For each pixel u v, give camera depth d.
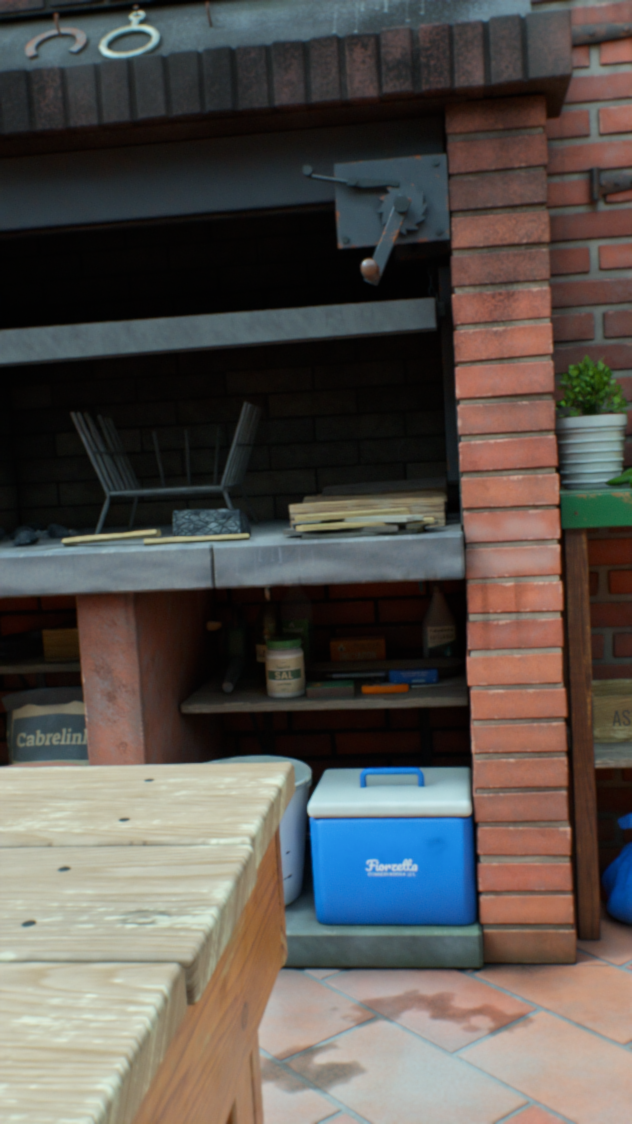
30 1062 0.395
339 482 2.816
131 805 0.692
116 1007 0.432
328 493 2.639
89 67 2.024
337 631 2.859
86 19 2.299
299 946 2.180
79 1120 0.358
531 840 2.129
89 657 2.208
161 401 2.855
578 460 2.270
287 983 2.132
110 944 0.490
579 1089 1.728
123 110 2.021
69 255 2.842
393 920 2.174
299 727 2.896
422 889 2.158
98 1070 0.387
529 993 2.040
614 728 2.317
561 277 2.452
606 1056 1.817
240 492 2.851
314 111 2.008
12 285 2.871
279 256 2.774
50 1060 0.395
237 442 2.390
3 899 0.550
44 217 2.198
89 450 2.365
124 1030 0.414
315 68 1.973
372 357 2.772
